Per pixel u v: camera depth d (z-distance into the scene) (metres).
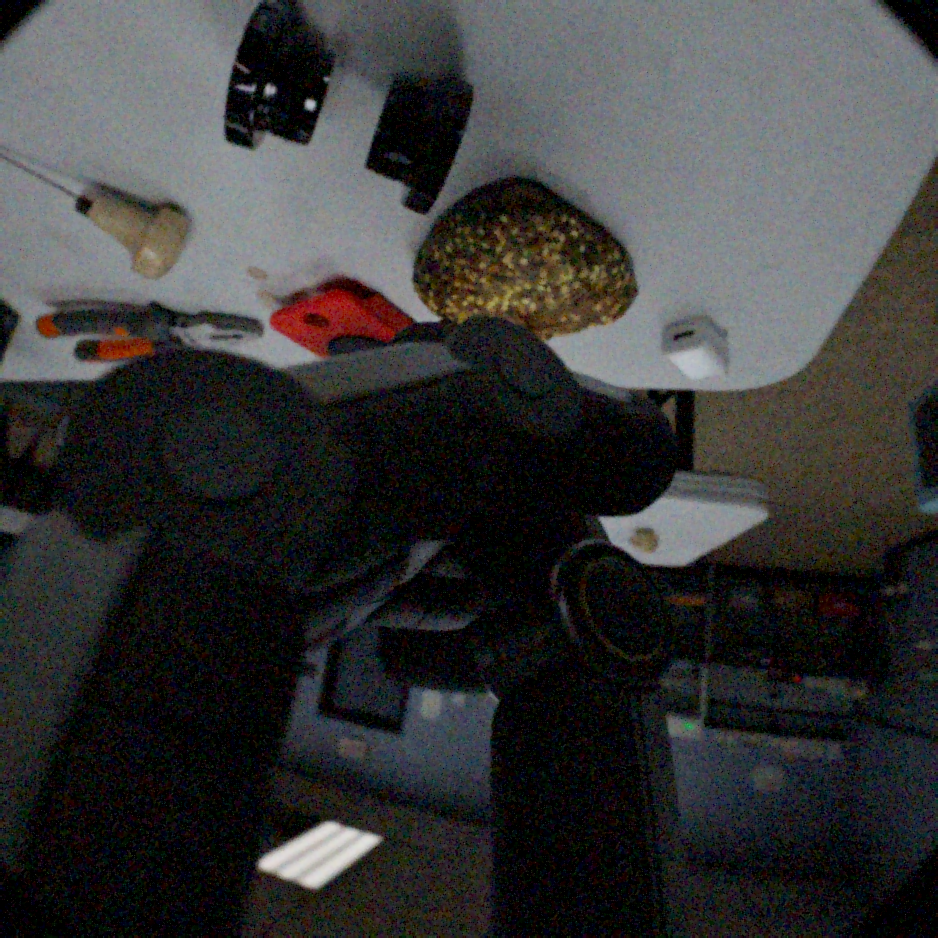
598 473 0.077
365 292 0.337
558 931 0.064
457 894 3.599
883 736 3.988
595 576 0.092
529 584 0.096
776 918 3.429
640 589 0.094
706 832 4.573
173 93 0.206
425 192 0.183
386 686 5.931
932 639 2.620
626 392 0.086
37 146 0.238
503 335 0.074
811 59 0.156
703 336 0.301
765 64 0.162
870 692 4.323
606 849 0.069
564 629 0.087
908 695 3.663
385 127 0.172
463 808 5.209
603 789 0.074
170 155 0.241
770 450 2.089
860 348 1.326
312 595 0.074
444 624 0.124
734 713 4.848
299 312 0.332
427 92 0.176
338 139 0.224
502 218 0.229
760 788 4.571
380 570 0.084
